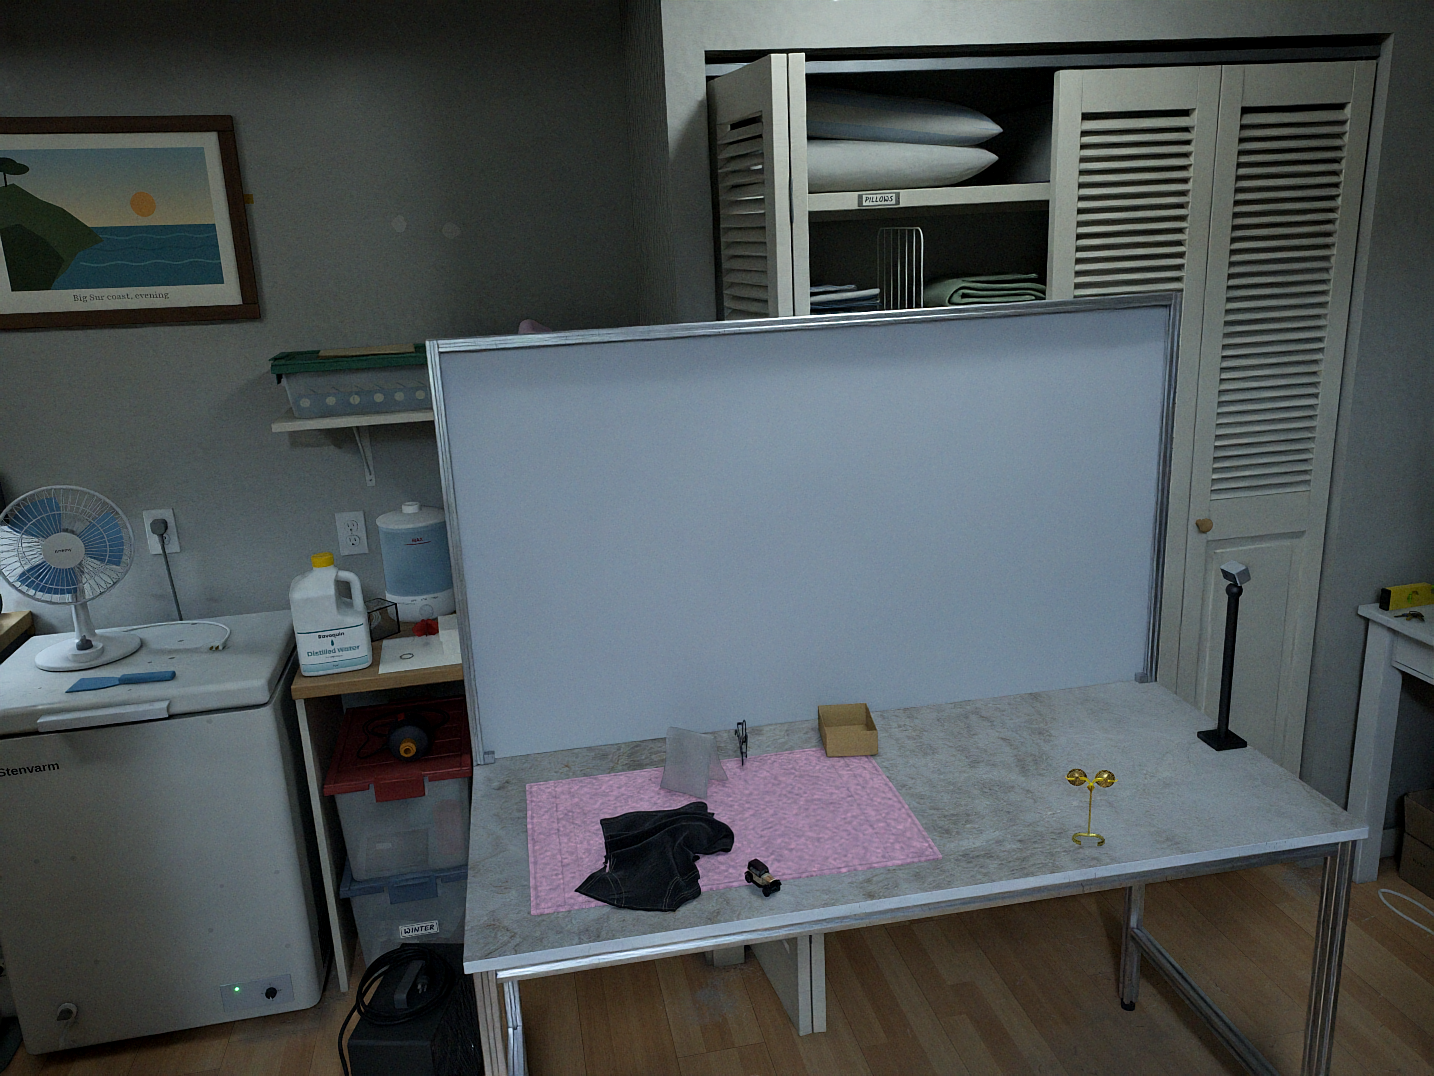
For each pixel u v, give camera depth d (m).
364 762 2.642
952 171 2.520
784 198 1.958
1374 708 2.770
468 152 2.697
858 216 2.901
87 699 2.281
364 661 2.492
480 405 1.923
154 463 2.739
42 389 2.649
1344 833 1.731
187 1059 2.472
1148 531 2.220
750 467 2.038
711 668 2.128
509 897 1.658
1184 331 2.540
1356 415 2.649
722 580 2.085
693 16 2.137
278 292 2.694
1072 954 2.671
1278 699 2.868
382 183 2.677
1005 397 2.092
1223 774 1.913
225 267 2.648
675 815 1.794
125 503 2.750
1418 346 2.633
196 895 2.428
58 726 2.241
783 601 2.119
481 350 1.899
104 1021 2.461
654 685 2.116
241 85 2.567
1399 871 2.908
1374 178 2.510
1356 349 2.608
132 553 2.489
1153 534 2.217
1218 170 2.456
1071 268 2.448
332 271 2.706
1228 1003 2.487
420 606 2.753
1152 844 1.715
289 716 2.528
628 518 2.022
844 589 2.135
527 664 2.059
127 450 2.720
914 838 1.755
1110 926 2.767
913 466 2.095
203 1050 2.496
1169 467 2.169
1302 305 2.605
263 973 2.505
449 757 2.645
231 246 2.639
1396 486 2.722
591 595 2.047
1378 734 2.780
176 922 2.434
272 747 2.383
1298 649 2.827
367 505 2.865
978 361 2.065
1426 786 2.983
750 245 2.153
